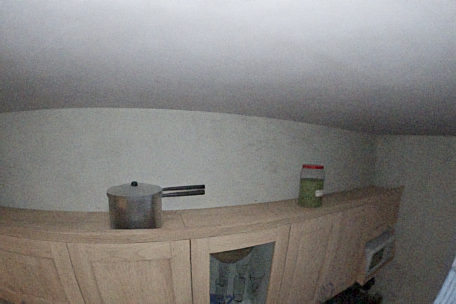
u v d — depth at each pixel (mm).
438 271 770
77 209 784
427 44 152
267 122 1100
